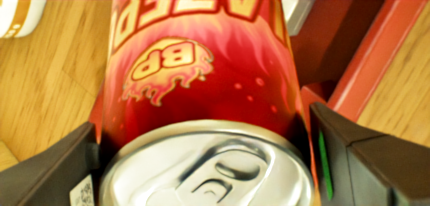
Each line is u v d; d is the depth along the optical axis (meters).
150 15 0.192
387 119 0.332
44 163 0.151
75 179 0.162
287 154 0.167
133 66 0.183
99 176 0.184
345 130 0.154
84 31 0.436
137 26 0.193
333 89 0.329
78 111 0.448
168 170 0.177
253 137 0.163
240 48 0.180
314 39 0.341
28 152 0.480
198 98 0.167
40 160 0.153
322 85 0.328
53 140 0.464
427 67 0.318
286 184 0.181
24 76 0.473
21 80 0.475
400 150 0.136
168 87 0.170
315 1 0.339
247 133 0.162
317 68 0.342
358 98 0.319
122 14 0.204
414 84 0.322
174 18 0.187
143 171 0.176
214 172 0.175
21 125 0.481
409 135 0.327
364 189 0.133
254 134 0.162
